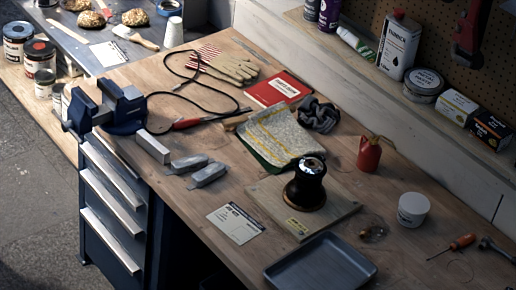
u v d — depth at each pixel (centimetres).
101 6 339.9
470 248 209.4
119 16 333.6
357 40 243.1
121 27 323.1
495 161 195.7
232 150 253.4
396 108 243.3
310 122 259.4
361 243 215.5
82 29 325.8
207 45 299.5
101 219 295.1
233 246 218.1
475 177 221.1
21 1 345.5
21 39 404.7
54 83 383.6
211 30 323.0
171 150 254.5
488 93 207.7
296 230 219.6
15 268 326.0
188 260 281.1
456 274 201.7
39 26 330.7
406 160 244.4
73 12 337.1
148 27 326.0
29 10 339.1
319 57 271.7
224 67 287.2
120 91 257.2
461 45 204.9
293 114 267.7
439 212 223.2
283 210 226.8
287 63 292.2
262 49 303.7
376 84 252.4
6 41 408.2
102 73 291.3
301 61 284.6
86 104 251.9
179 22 309.1
